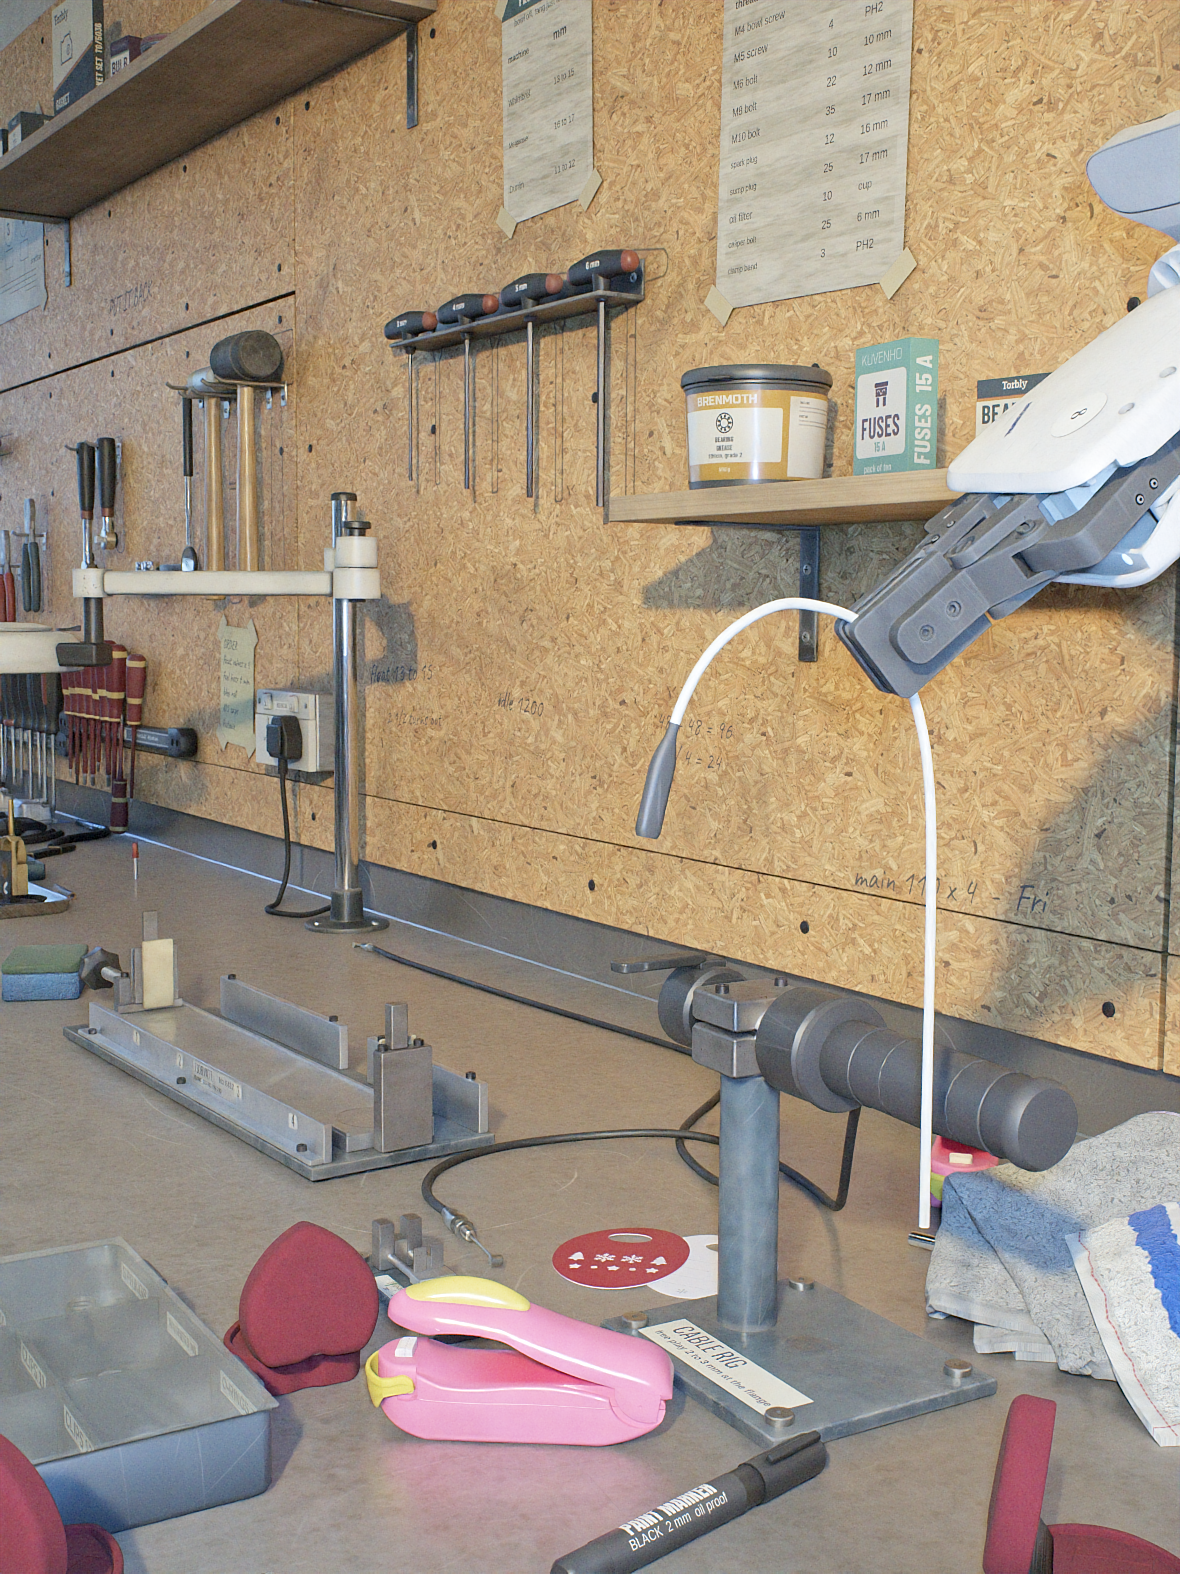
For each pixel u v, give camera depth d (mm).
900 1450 722
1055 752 1139
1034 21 1124
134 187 2451
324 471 2001
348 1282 764
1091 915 1121
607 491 1541
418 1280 860
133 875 2212
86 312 2641
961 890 1214
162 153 2296
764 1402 746
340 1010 1503
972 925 1207
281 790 2004
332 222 1954
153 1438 655
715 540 1419
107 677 2527
